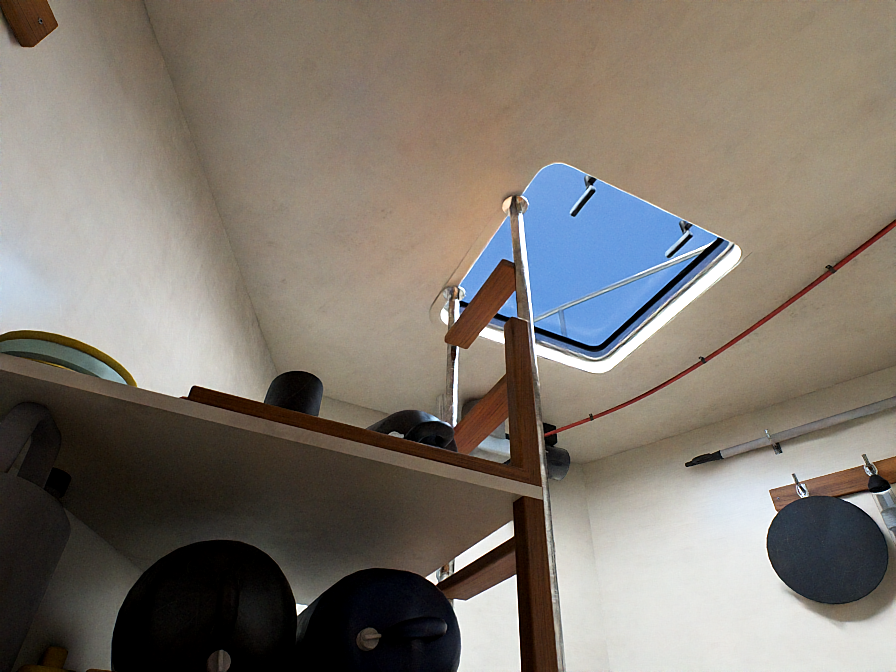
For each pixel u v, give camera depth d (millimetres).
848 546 1509
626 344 1719
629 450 2175
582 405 1936
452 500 742
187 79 1072
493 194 1262
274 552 923
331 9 967
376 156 1195
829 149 1141
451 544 870
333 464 671
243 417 620
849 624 1463
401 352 1733
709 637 1668
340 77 1062
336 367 1807
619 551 1994
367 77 1060
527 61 1027
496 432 1829
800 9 937
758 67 1017
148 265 1021
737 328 1592
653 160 1179
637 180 1219
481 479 710
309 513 790
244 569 628
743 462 1864
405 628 621
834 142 1128
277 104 1108
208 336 1296
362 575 737
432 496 734
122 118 919
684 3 939
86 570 863
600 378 1793
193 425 609
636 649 1788
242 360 1521
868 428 1667
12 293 696
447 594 965
